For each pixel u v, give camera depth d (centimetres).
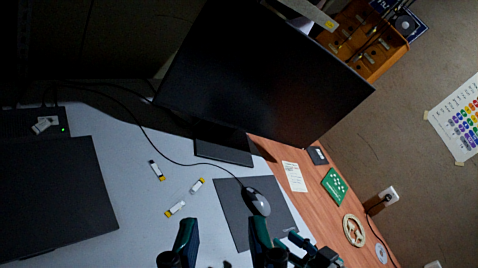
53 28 58.0
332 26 61.2
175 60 55.0
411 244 109.7
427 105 100.3
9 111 44.9
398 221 114.3
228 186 77.7
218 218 68.4
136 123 71.6
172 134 77.7
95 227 45.4
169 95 62.8
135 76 95.7
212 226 65.6
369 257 101.6
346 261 90.7
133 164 62.9
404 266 112.3
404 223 112.1
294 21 92.2
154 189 62.3
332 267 40.6
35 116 48.8
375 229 120.3
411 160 108.1
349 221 107.7
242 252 65.6
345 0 119.1
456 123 91.8
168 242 55.5
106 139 62.1
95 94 68.2
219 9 47.3
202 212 66.6
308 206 98.6
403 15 89.7
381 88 114.5
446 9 87.0
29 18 42.4
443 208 98.3
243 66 60.0
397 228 114.8
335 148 135.5
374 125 119.3
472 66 83.9
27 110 48.1
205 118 72.2
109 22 68.5
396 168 113.6
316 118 81.5
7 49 49.1
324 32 110.9
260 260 14.1
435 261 100.2
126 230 51.3
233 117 74.0
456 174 93.5
